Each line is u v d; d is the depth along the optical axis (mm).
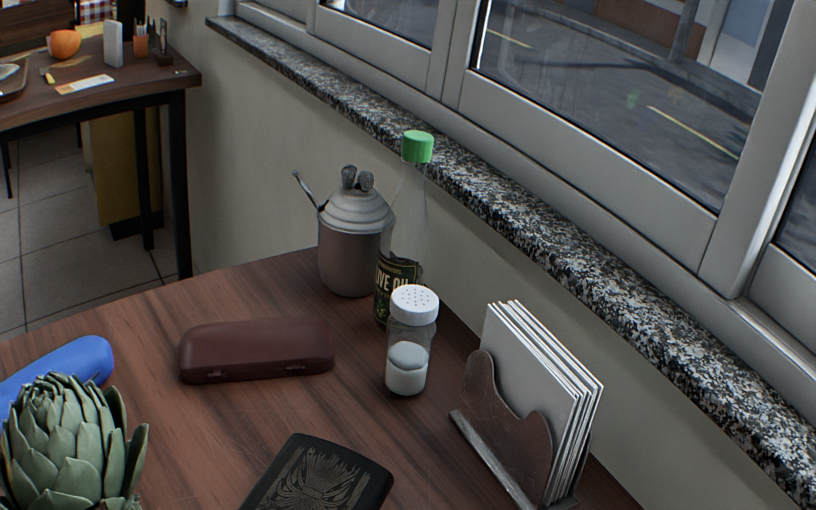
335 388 561
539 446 479
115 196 1898
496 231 615
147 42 1232
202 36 1270
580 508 535
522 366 480
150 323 565
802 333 505
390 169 788
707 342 527
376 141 794
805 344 506
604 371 607
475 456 545
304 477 455
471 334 666
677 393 544
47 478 313
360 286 650
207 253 1682
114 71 1152
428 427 555
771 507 500
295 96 948
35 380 313
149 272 1910
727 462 524
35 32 1755
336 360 587
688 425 546
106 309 565
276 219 1163
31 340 511
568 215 627
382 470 483
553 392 458
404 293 523
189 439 481
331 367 575
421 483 511
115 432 352
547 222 613
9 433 313
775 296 514
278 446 500
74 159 2441
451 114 715
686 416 544
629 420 601
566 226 617
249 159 1201
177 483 450
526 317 495
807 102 399
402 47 752
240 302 617
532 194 657
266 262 678
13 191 2156
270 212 1179
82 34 1644
